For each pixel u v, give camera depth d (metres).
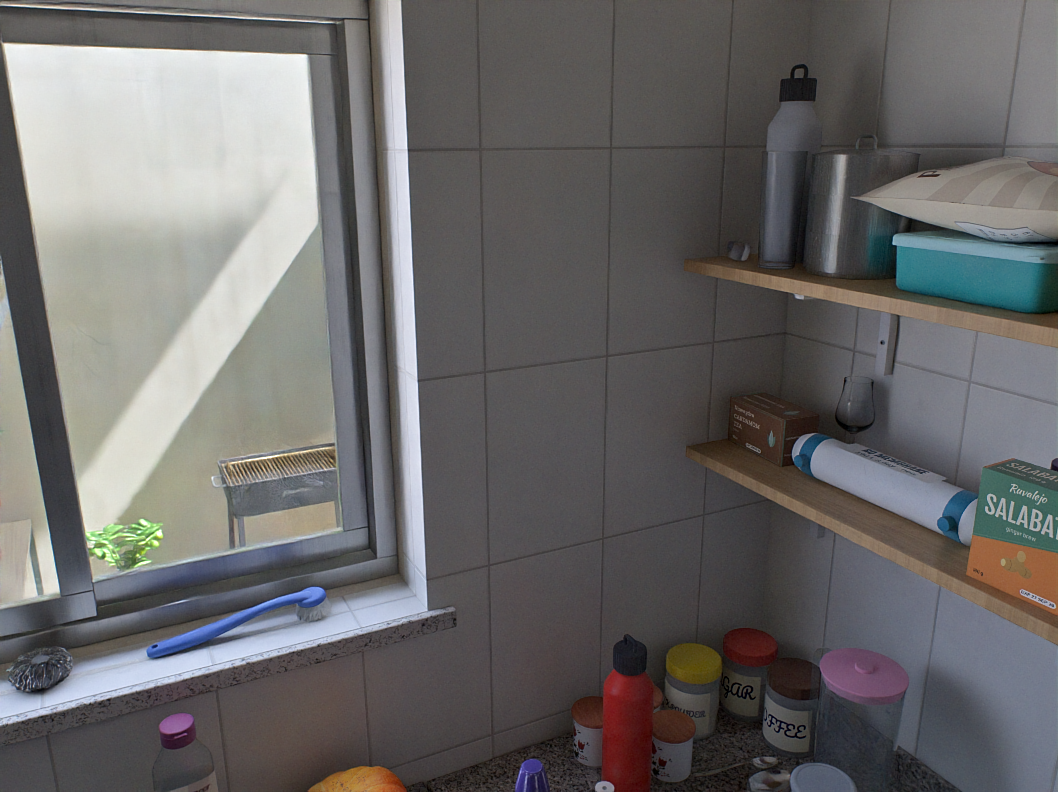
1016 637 1.146
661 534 1.446
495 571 1.315
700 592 1.522
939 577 0.989
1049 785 1.132
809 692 1.354
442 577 1.275
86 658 1.165
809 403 1.428
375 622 1.248
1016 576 0.925
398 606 1.290
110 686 1.104
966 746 1.241
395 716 1.300
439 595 1.280
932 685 1.280
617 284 1.282
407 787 1.336
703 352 1.388
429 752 1.345
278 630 1.229
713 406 1.426
